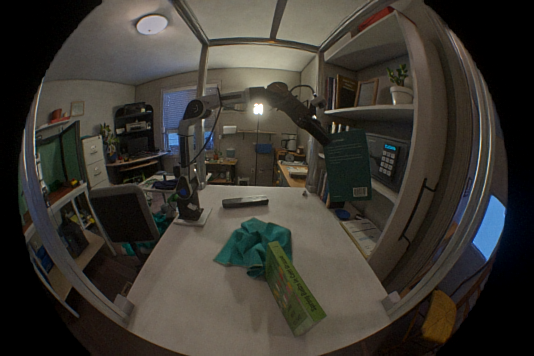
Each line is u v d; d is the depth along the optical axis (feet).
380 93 2.116
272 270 0.937
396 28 0.590
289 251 1.432
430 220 1.221
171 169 9.781
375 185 1.595
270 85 1.272
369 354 1.094
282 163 6.719
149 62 4.484
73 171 2.179
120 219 1.881
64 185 1.841
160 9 1.277
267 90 1.292
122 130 6.854
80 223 2.766
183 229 1.619
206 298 0.874
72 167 2.122
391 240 1.385
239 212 2.091
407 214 1.244
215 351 0.475
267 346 0.553
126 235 2.045
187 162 1.512
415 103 0.802
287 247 1.487
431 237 1.117
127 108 6.011
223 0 1.700
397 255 1.568
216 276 1.093
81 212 3.236
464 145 0.564
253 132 8.451
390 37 0.868
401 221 1.274
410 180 1.072
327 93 2.920
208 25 2.900
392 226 1.285
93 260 2.583
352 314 0.708
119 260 3.241
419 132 0.882
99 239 2.953
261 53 5.552
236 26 3.196
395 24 0.524
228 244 1.479
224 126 8.577
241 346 0.542
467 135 0.472
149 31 1.887
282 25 3.104
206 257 1.281
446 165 0.960
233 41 1.812
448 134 0.841
